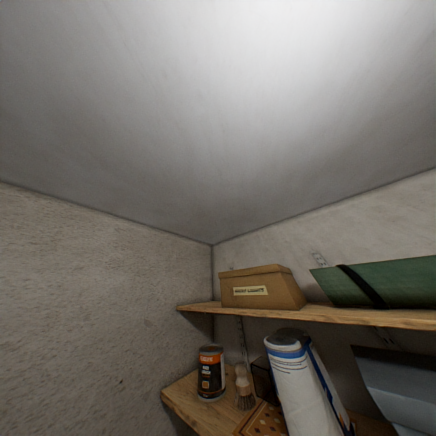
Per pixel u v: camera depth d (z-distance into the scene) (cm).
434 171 47.1
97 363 35.4
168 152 37.1
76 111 28.0
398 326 20.7
